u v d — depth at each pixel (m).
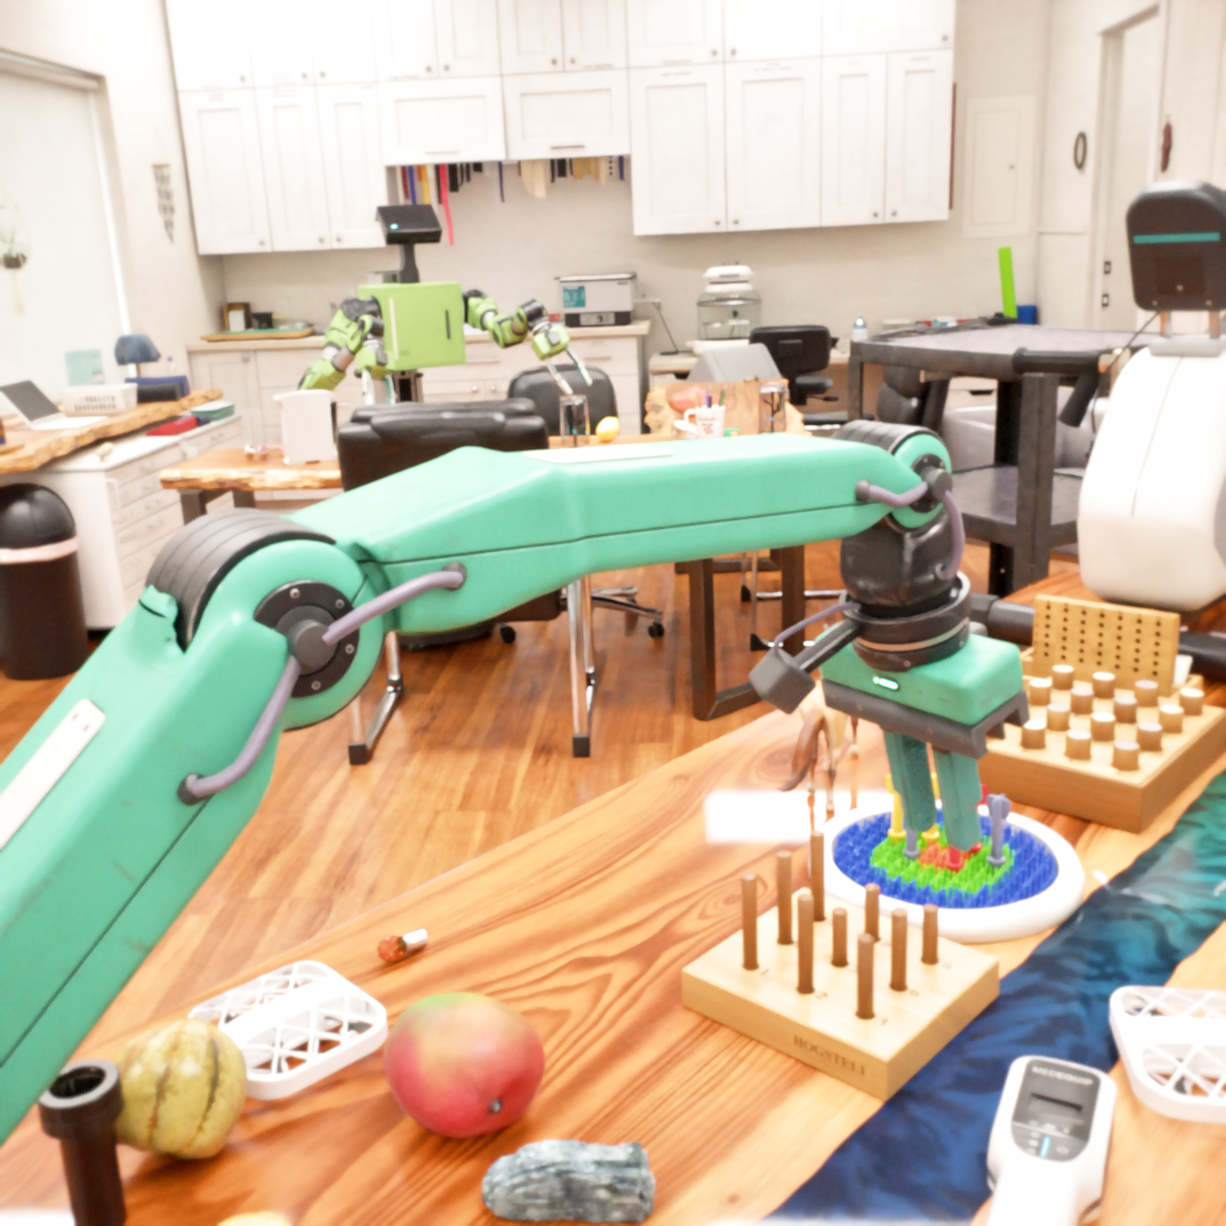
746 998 0.982
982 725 0.680
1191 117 4.660
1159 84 4.838
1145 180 6.559
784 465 0.592
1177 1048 0.905
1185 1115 0.861
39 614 4.284
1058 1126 0.797
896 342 3.307
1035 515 2.886
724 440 0.635
